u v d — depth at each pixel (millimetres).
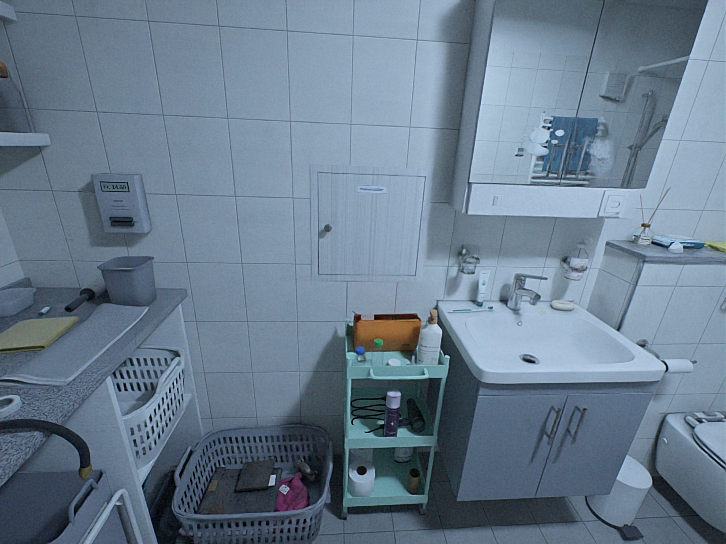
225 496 1342
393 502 1336
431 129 1142
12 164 1089
